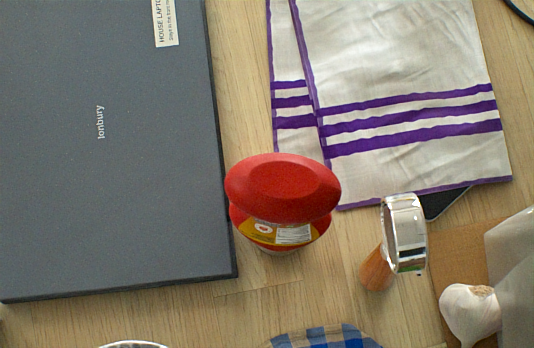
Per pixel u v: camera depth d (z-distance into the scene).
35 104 0.970
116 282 0.925
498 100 1.000
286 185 0.788
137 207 0.944
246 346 0.933
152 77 0.979
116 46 0.987
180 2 1.000
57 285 0.924
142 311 0.941
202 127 0.965
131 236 0.937
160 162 0.956
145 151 0.959
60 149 0.958
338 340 0.930
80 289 0.923
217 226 0.940
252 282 0.950
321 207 0.795
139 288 0.939
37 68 0.980
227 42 1.014
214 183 0.951
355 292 0.948
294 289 0.948
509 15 1.025
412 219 0.749
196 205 0.945
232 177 0.798
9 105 0.970
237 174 0.795
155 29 0.992
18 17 0.995
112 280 0.925
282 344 0.932
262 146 0.985
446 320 0.913
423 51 1.008
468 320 0.886
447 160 0.969
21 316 0.938
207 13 1.022
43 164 0.954
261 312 0.942
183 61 0.983
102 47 0.987
